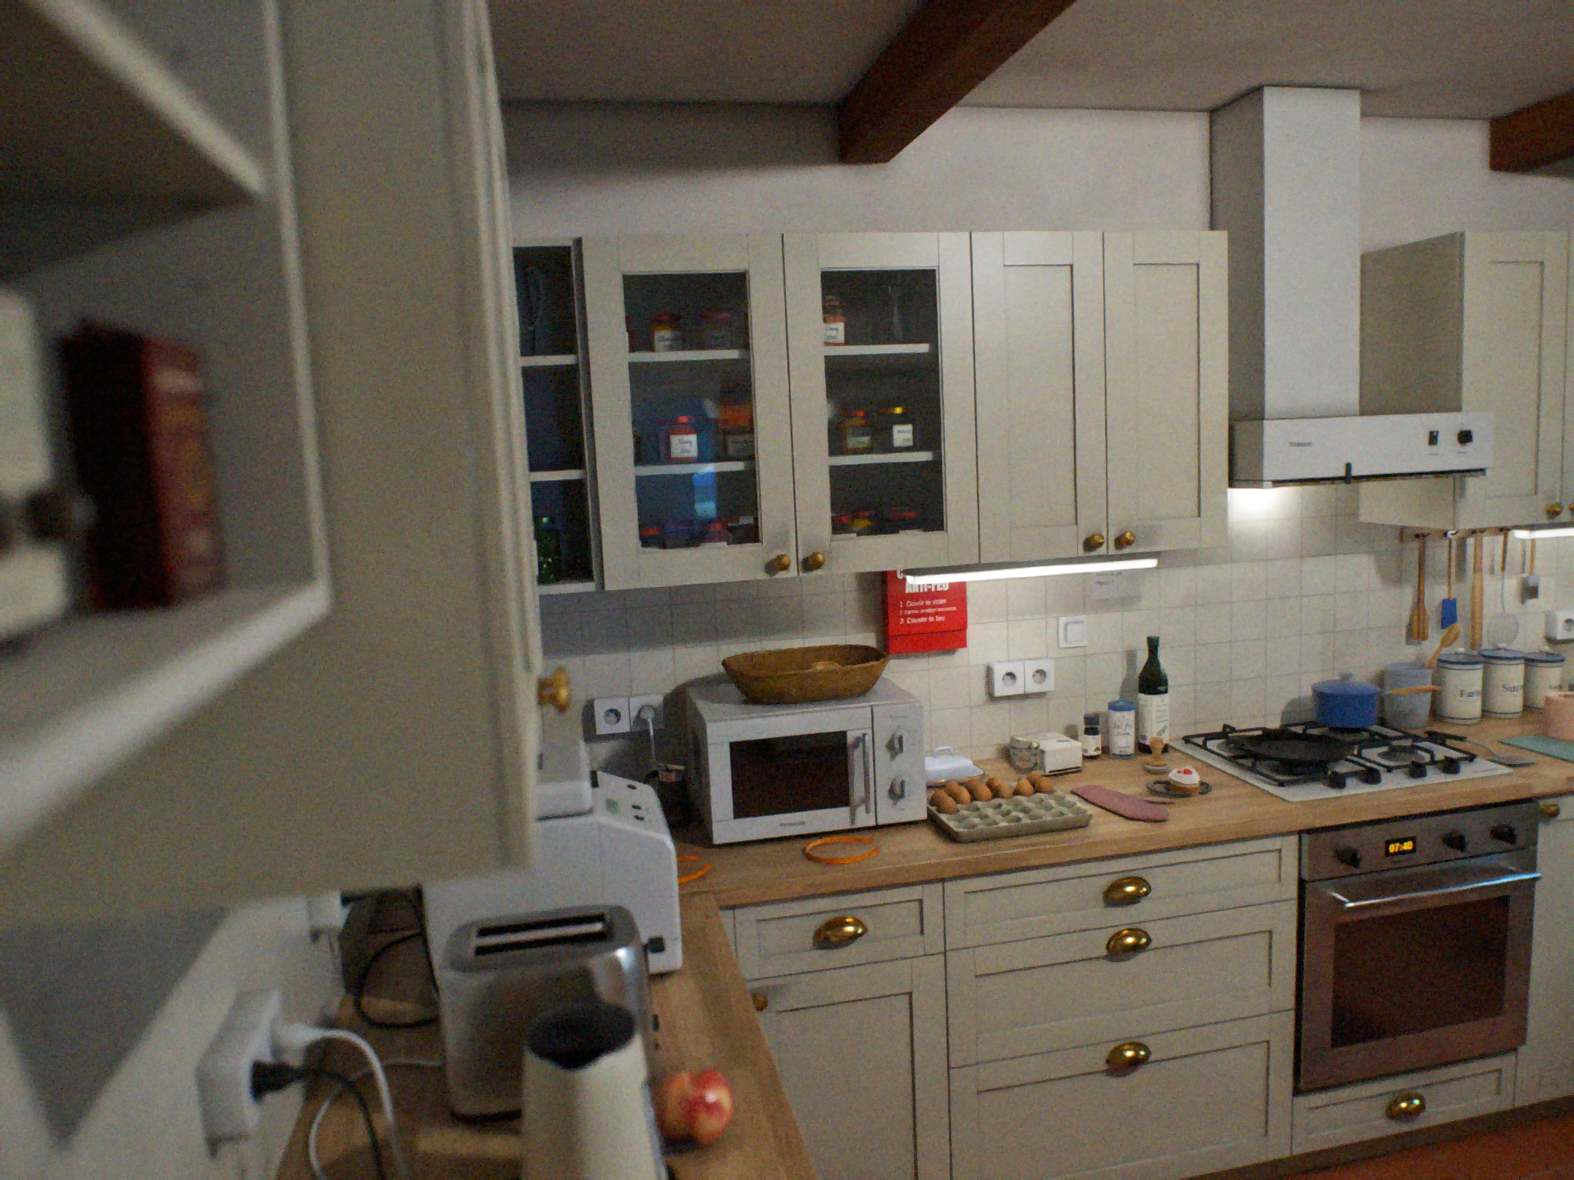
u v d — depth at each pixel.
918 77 2.044
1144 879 2.307
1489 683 2.984
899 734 2.325
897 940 2.213
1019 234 2.352
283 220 0.645
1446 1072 2.534
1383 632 3.053
